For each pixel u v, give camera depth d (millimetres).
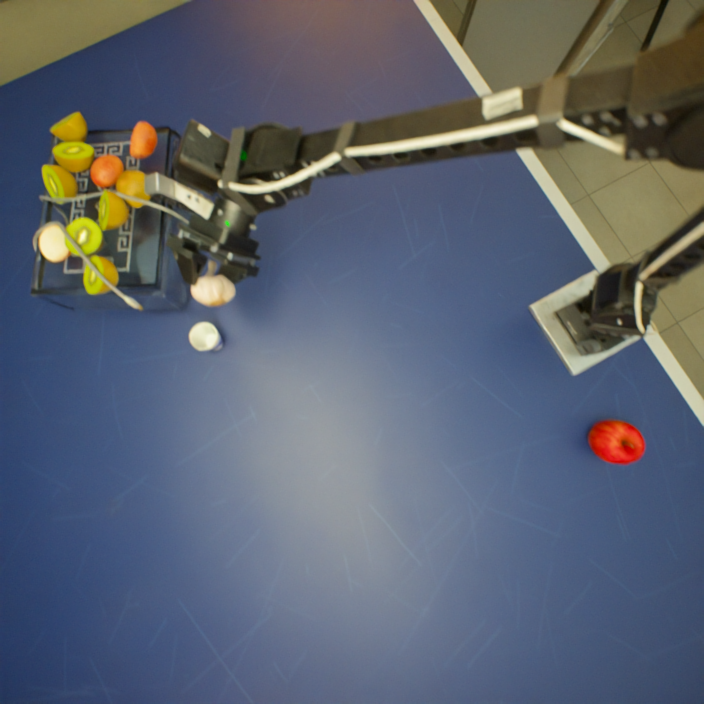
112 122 833
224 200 521
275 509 707
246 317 764
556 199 801
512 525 699
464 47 1472
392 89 841
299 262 781
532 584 684
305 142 423
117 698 661
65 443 728
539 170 812
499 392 737
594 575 685
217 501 710
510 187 803
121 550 698
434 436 725
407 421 730
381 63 851
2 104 842
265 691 660
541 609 677
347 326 759
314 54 856
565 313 715
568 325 724
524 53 1342
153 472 719
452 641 670
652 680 659
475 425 728
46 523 706
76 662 670
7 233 795
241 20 871
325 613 679
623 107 272
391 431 727
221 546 697
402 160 382
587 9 1126
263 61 854
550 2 1173
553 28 1222
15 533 704
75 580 690
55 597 686
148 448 725
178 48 861
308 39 862
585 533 696
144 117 834
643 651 666
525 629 672
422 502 707
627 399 733
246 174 445
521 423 728
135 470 719
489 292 768
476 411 732
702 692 655
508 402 734
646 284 514
